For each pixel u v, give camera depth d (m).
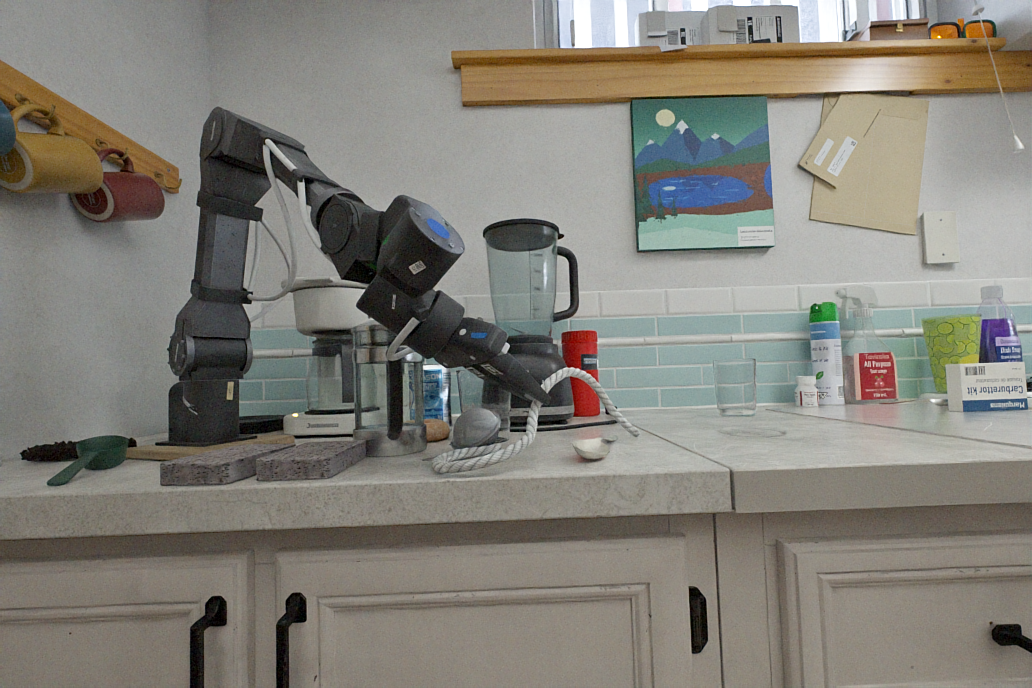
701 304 1.047
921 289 1.056
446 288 1.052
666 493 0.405
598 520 0.446
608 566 0.424
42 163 0.603
